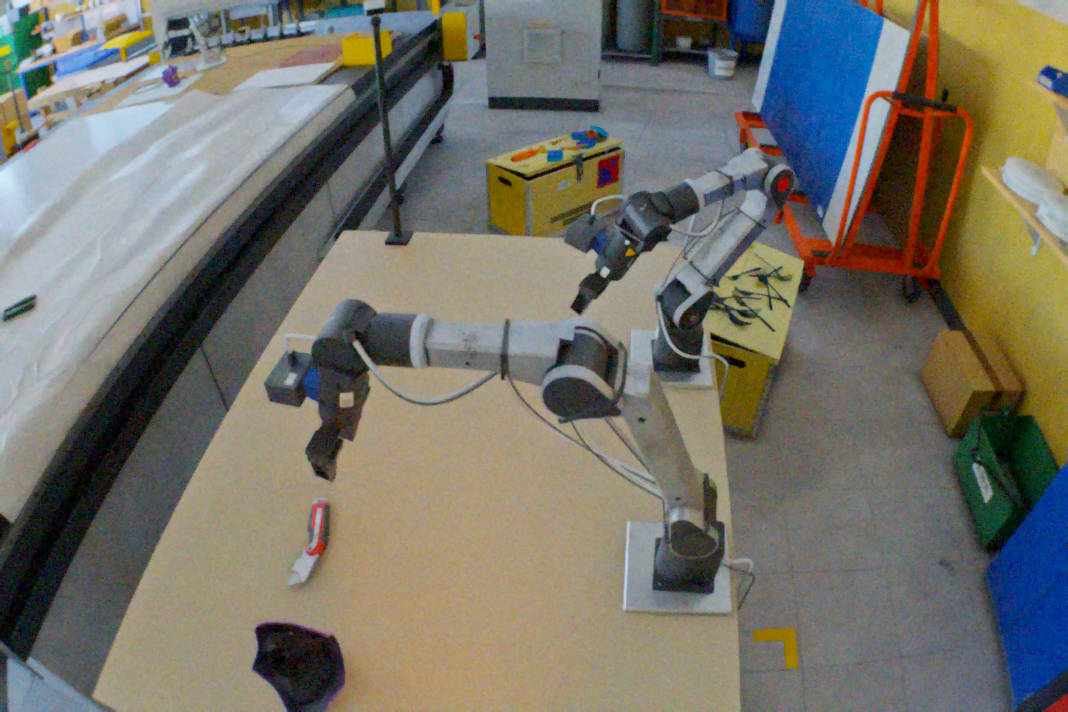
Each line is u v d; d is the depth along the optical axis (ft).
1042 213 4.626
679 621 2.654
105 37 18.362
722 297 6.539
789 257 7.336
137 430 4.142
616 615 2.699
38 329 3.652
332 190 7.787
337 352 2.164
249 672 2.394
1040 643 3.524
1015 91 5.833
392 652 2.546
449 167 12.067
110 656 2.319
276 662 2.423
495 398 3.815
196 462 5.064
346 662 2.490
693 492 2.395
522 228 9.549
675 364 3.923
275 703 2.288
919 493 5.843
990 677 4.002
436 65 11.964
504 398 3.814
